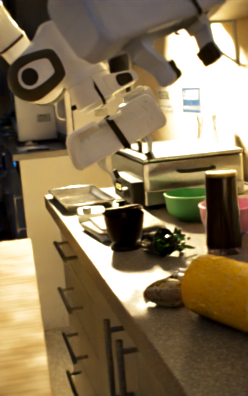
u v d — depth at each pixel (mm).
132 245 1191
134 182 1530
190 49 2184
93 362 1536
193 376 670
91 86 1135
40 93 1139
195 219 1373
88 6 484
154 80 2652
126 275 1037
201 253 1133
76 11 492
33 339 928
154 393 941
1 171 5619
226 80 1908
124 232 1172
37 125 3415
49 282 3062
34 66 1123
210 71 2026
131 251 1182
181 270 1020
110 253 1179
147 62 530
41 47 1136
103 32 485
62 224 1505
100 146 1166
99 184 3043
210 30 587
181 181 1542
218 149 1581
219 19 1751
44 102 1204
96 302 1383
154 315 852
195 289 797
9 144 3510
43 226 3009
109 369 1071
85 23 489
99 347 1415
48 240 3027
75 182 3013
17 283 1202
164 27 581
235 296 740
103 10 496
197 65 2135
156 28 533
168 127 2536
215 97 2010
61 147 3109
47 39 1133
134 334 845
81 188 1845
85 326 1603
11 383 794
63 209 1636
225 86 1921
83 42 498
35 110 3399
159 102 2607
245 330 747
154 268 1064
